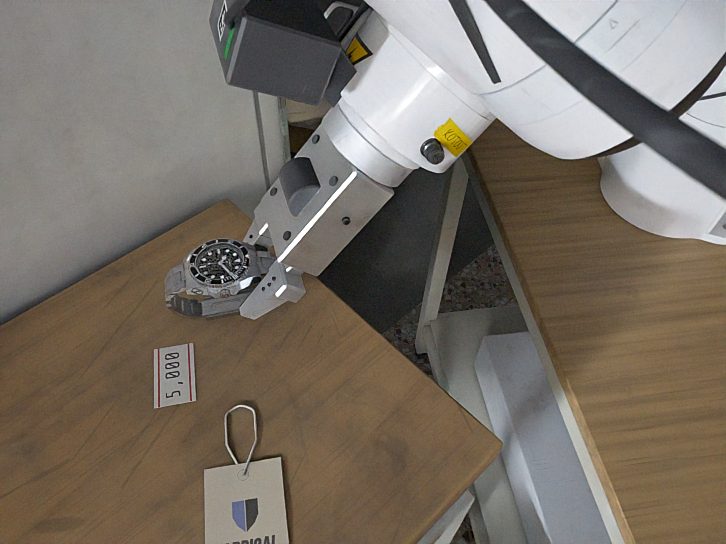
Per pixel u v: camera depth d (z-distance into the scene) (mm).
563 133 213
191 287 366
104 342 394
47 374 378
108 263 454
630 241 656
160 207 457
